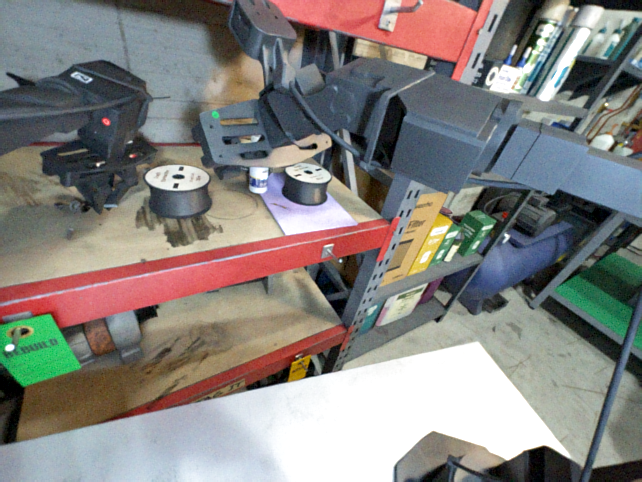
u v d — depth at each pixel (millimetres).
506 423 478
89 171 365
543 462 307
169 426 382
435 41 400
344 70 191
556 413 1462
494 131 154
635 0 929
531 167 151
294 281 986
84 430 361
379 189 880
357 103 187
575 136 150
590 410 1516
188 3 610
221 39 677
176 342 728
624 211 141
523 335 1866
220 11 645
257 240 494
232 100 769
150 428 376
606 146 2071
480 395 510
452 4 379
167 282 411
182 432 380
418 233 1033
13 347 301
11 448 335
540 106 853
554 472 274
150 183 468
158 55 636
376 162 195
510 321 1950
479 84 736
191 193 488
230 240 479
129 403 602
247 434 392
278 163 281
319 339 819
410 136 156
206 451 369
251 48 237
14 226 409
